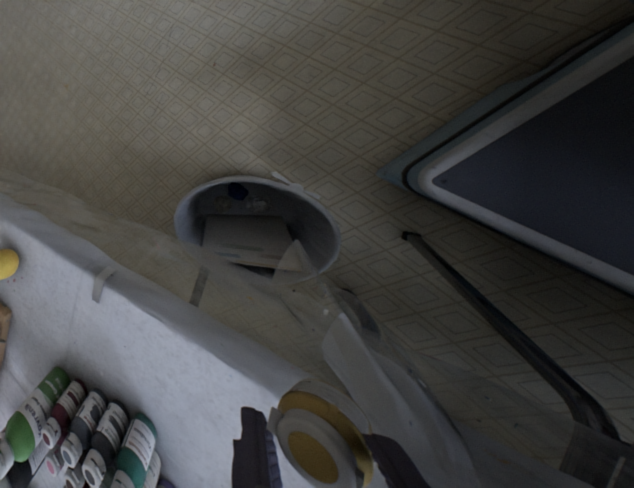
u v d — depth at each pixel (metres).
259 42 0.743
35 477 0.508
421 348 0.570
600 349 0.440
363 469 0.110
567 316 0.458
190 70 0.876
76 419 0.340
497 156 0.392
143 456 0.288
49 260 0.449
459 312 0.534
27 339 0.506
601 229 0.343
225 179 0.581
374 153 0.604
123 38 1.048
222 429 0.269
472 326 0.525
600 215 0.344
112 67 1.090
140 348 0.332
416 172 0.462
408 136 0.569
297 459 0.109
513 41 0.481
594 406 0.285
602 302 0.438
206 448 0.282
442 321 0.549
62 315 0.433
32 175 1.500
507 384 0.501
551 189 0.365
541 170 0.370
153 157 0.982
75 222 1.279
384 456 0.099
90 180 1.201
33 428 0.348
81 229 1.253
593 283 0.442
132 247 1.062
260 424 0.125
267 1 0.727
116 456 0.307
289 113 0.705
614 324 0.432
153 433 0.314
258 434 0.119
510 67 0.485
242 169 0.786
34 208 1.501
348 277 0.642
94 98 1.163
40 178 1.451
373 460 0.114
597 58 0.344
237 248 0.629
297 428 0.112
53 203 1.385
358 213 0.626
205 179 0.859
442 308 0.549
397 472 0.092
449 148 0.437
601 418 0.279
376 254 0.609
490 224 0.404
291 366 0.260
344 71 0.631
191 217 0.793
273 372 0.252
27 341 0.506
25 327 0.509
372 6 0.596
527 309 0.484
